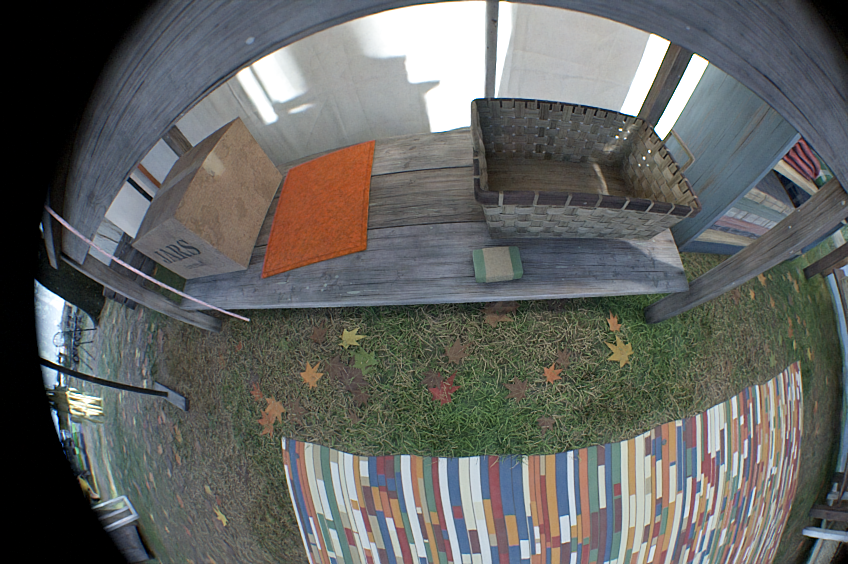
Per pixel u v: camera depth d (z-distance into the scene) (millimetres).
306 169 567
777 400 526
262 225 507
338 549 398
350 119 670
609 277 463
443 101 675
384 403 572
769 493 370
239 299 435
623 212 383
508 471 520
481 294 447
